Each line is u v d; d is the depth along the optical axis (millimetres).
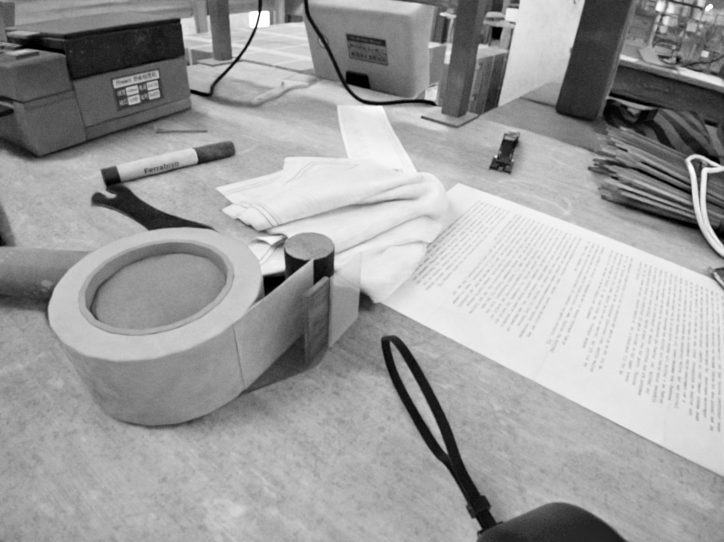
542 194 435
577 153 550
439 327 265
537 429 210
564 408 221
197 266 226
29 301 258
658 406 223
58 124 432
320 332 229
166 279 216
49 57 397
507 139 485
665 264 342
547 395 228
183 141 489
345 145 503
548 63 2013
